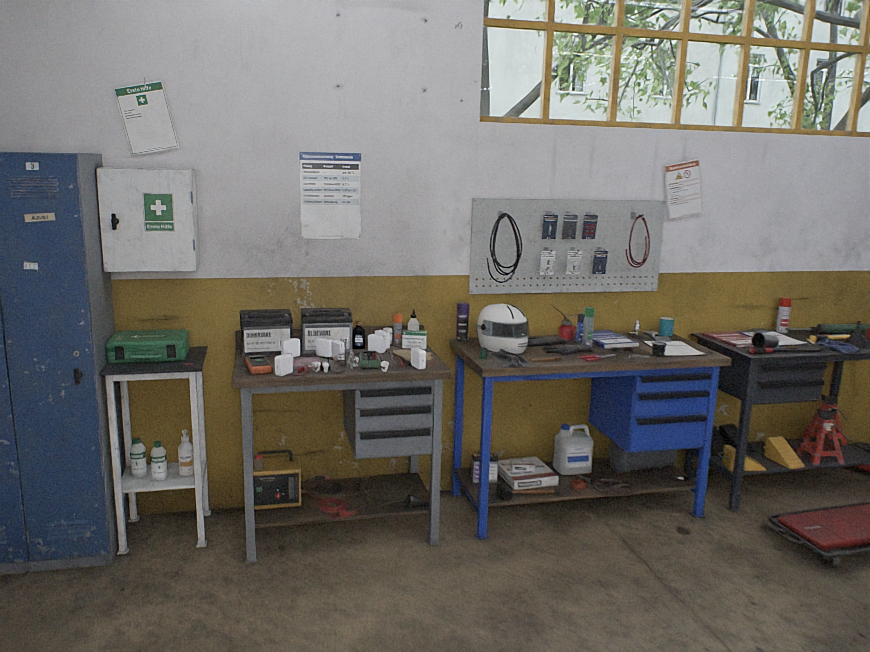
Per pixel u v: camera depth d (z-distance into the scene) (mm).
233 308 3664
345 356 3378
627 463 4006
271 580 3231
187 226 3343
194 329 3643
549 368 3468
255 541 3555
